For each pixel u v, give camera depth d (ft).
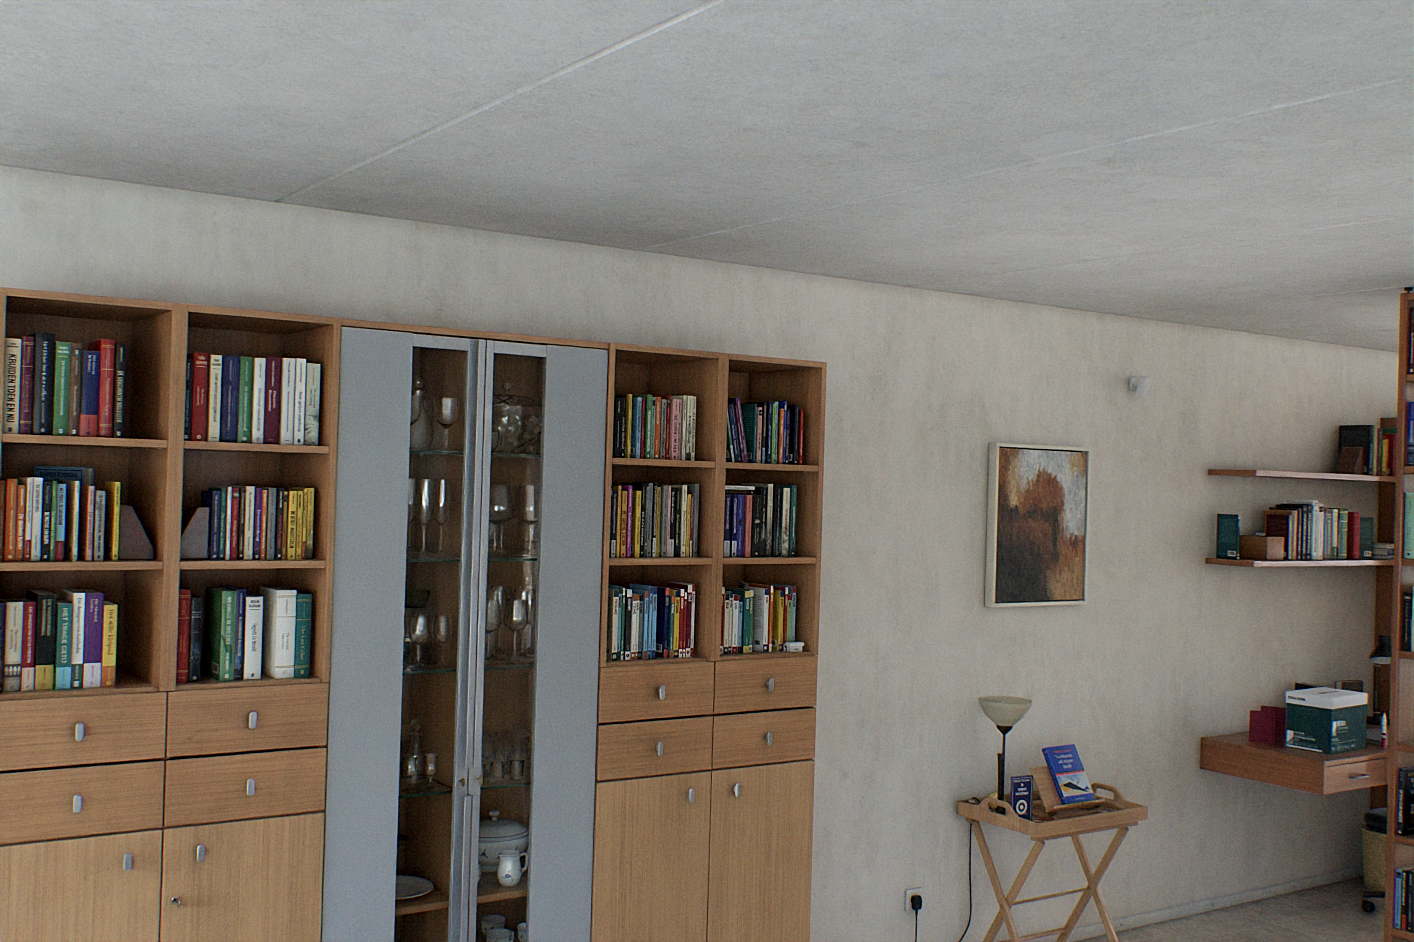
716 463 14.680
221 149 11.348
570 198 12.919
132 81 9.411
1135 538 20.450
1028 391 19.209
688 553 14.728
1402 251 14.372
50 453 12.397
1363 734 20.776
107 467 12.657
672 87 9.169
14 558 11.176
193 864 11.798
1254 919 21.046
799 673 15.302
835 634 17.389
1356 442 22.777
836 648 17.400
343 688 12.523
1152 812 20.714
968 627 18.631
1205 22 7.603
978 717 18.747
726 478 16.379
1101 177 11.411
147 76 9.279
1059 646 19.593
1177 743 21.013
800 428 15.497
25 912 11.093
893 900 17.952
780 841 15.181
